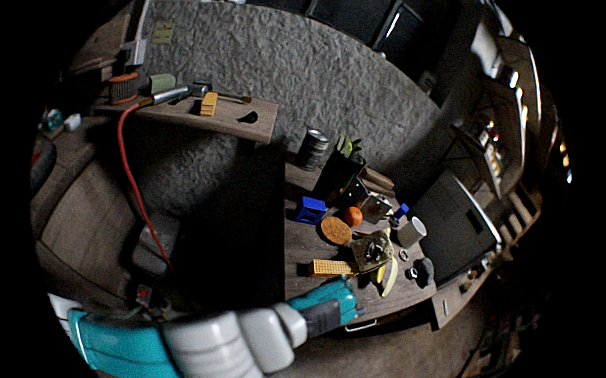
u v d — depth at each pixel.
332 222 0.372
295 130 0.510
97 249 0.295
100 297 0.213
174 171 0.570
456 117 0.439
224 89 0.392
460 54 0.266
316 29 0.290
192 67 0.320
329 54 0.344
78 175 0.188
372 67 0.363
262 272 0.498
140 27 0.139
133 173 0.538
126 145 0.433
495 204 0.653
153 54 0.242
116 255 0.436
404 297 0.289
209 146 0.518
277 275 0.317
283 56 0.345
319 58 0.353
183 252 0.586
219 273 0.931
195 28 0.234
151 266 0.379
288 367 0.620
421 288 0.323
